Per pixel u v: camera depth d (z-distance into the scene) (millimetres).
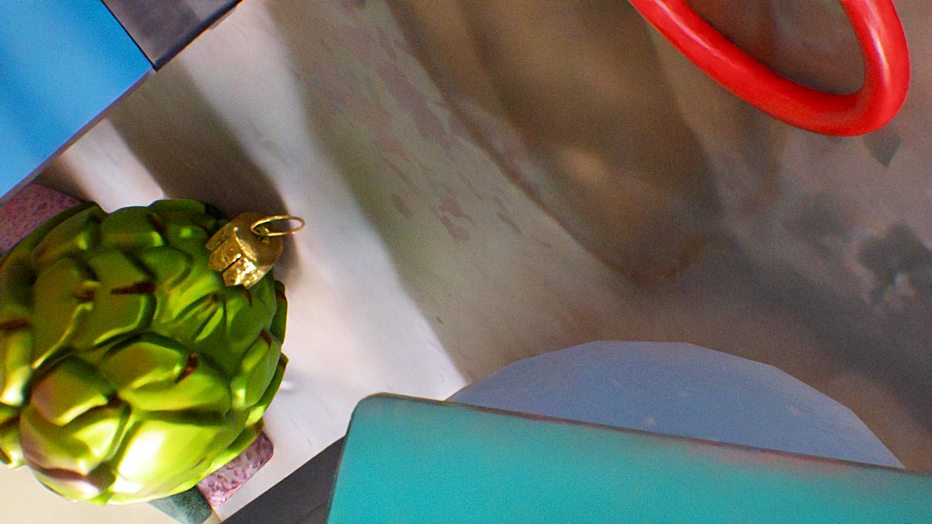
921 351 336
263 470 712
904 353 340
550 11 347
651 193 365
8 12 393
